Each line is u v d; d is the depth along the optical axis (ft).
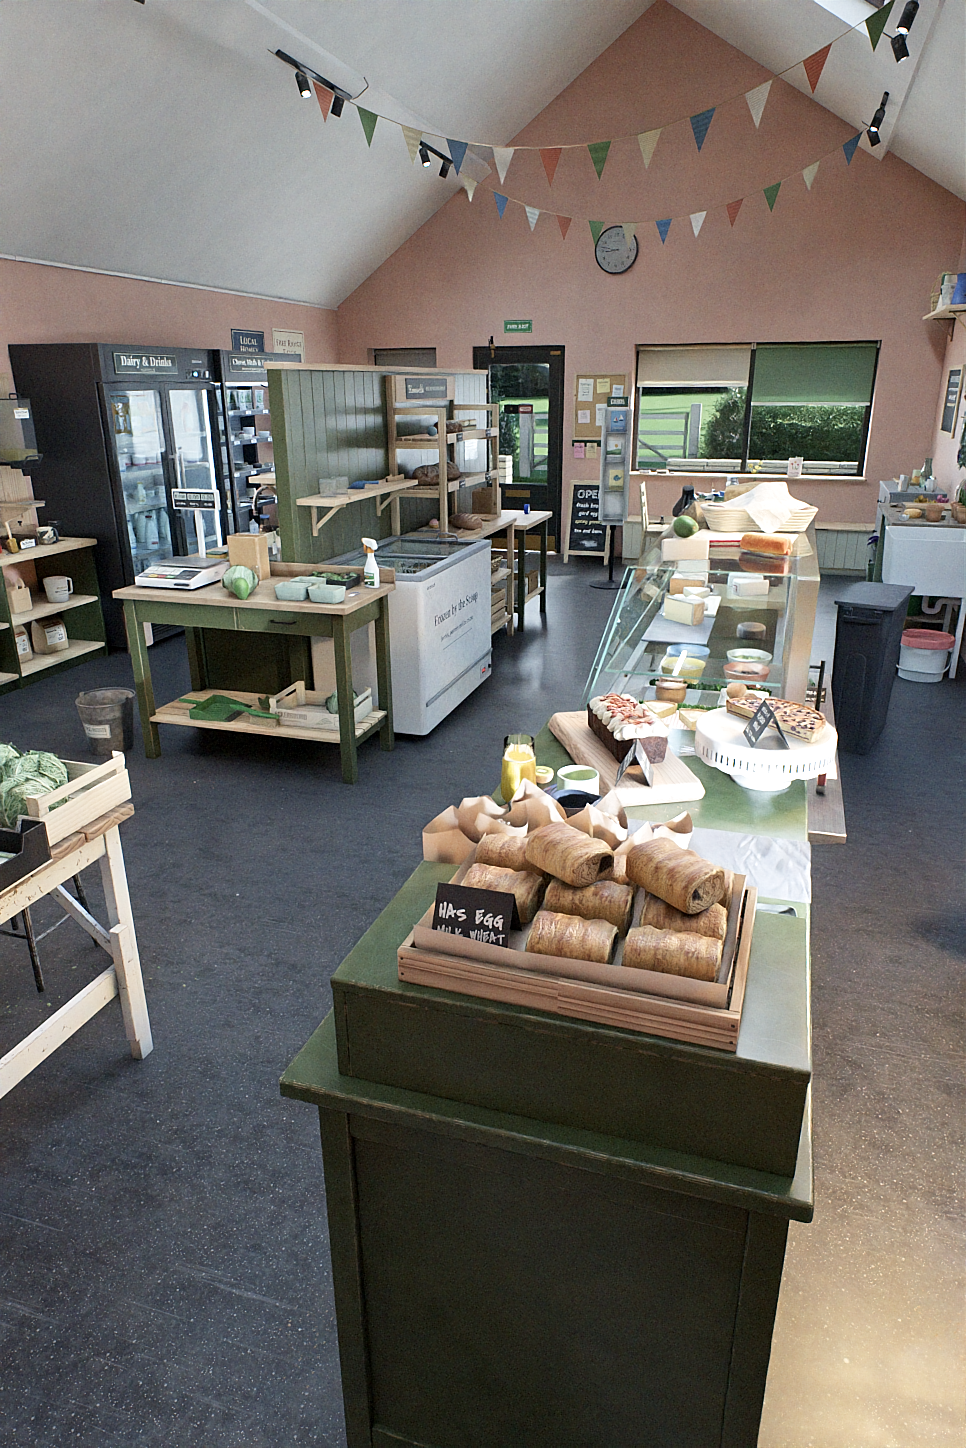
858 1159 7.274
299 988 9.364
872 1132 7.536
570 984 3.471
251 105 19.713
